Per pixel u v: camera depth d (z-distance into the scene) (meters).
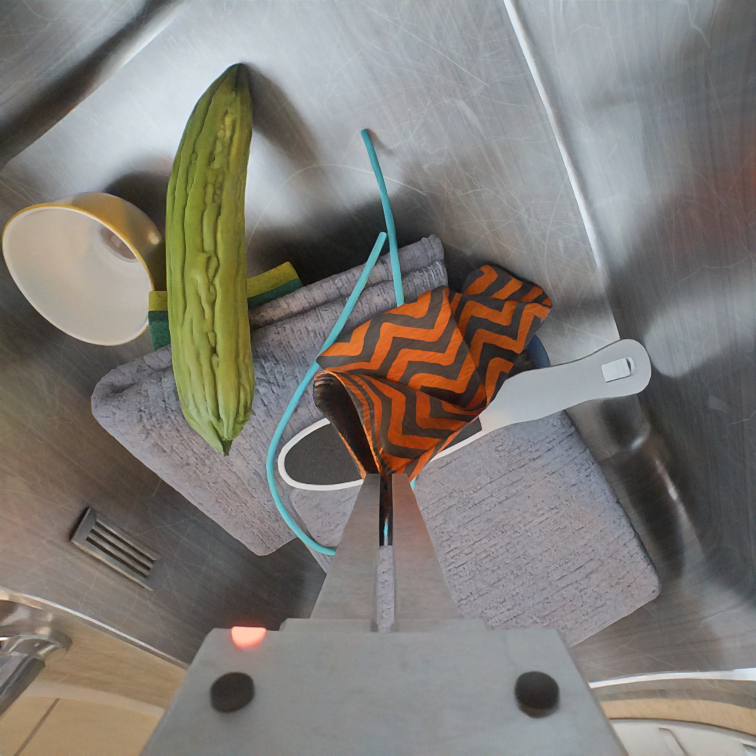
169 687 0.339
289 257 0.295
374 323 0.231
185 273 0.194
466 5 0.208
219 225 0.199
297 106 0.240
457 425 0.229
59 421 0.289
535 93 0.232
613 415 0.371
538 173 0.257
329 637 0.074
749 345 0.144
